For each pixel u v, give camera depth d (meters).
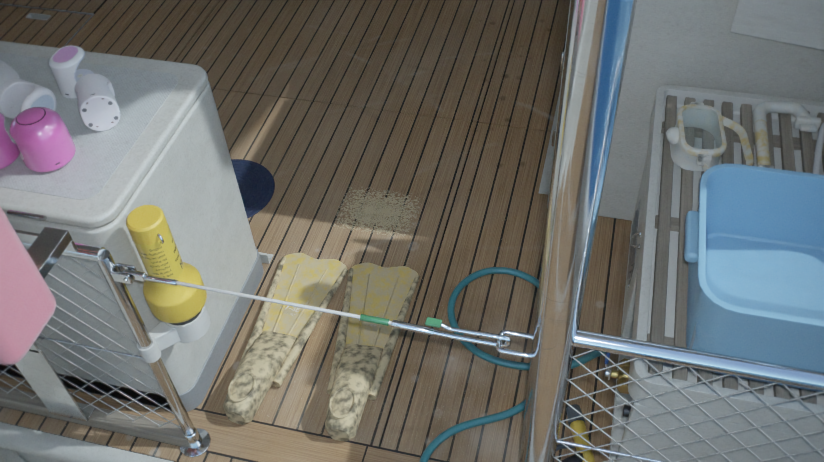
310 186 2.278
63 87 1.558
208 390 1.841
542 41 2.699
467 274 2.037
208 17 2.886
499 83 2.556
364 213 2.195
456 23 2.792
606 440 1.715
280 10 2.896
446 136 2.396
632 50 1.764
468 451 1.712
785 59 1.690
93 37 2.832
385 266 2.067
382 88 2.565
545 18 2.789
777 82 1.734
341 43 2.742
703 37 1.700
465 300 1.982
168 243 1.365
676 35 1.712
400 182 2.273
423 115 2.472
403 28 2.786
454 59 2.652
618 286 1.991
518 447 1.713
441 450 1.716
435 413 1.776
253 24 2.843
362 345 1.885
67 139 1.423
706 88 1.787
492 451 1.709
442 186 2.254
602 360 1.849
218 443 1.749
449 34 2.750
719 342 1.216
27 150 1.386
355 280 2.029
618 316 1.930
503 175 2.273
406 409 1.786
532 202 2.197
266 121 2.480
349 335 1.917
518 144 2.358
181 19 2.885
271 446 1.739
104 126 1.497
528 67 2.606
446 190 2.243
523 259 2.063
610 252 2.066
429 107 2.491
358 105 2.513
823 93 1.726
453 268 2.053
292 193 2.262
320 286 2.020
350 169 2.318
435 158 2.333
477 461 1.696
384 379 1.841
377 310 1.962
